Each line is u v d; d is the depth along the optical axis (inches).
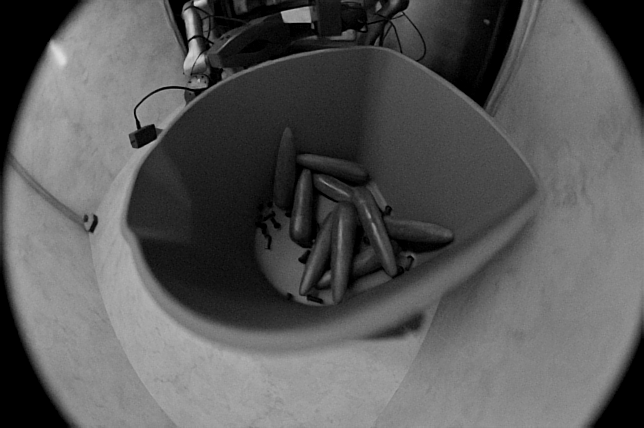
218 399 8.68
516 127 7.74
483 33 14.69
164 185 6.05
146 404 5.86
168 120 26.36
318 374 10.02
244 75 7.28
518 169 4.39
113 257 13.95
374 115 12.08
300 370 10.17
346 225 11.03
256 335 2.55
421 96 7.58
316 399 9.16
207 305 3.67
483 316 6.19
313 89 9.59
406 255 13.15
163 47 16.75
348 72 9.25
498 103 10.58
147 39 12.44
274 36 7.72
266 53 8.33
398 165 11.78
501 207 5.43
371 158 14.87
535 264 4.26
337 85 9.84
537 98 5.01
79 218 13.78
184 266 4.99
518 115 7.46
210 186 9.07
